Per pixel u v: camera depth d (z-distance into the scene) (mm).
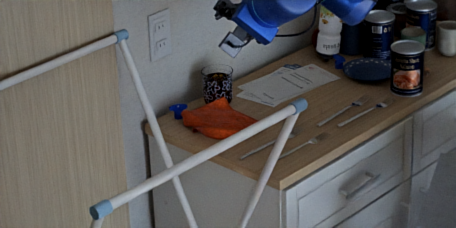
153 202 3050
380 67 3181
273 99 3042
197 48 3051
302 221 2767
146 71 2938
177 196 2787
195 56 3054
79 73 2710
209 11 3045
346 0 2503
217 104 2989
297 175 2714
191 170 2896
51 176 2734
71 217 2818
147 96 2965
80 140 2770
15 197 2670
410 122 2997
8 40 2532
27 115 2630
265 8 2479
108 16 2727
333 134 2863
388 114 2947
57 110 2691
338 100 3028
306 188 2742
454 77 3125
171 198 2991
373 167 2928
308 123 2920
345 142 2824
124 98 2907
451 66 3188
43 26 2593
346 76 3155
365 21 3195
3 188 2637
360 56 3268
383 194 3009
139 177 3025
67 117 2720
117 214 2932
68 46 2662
